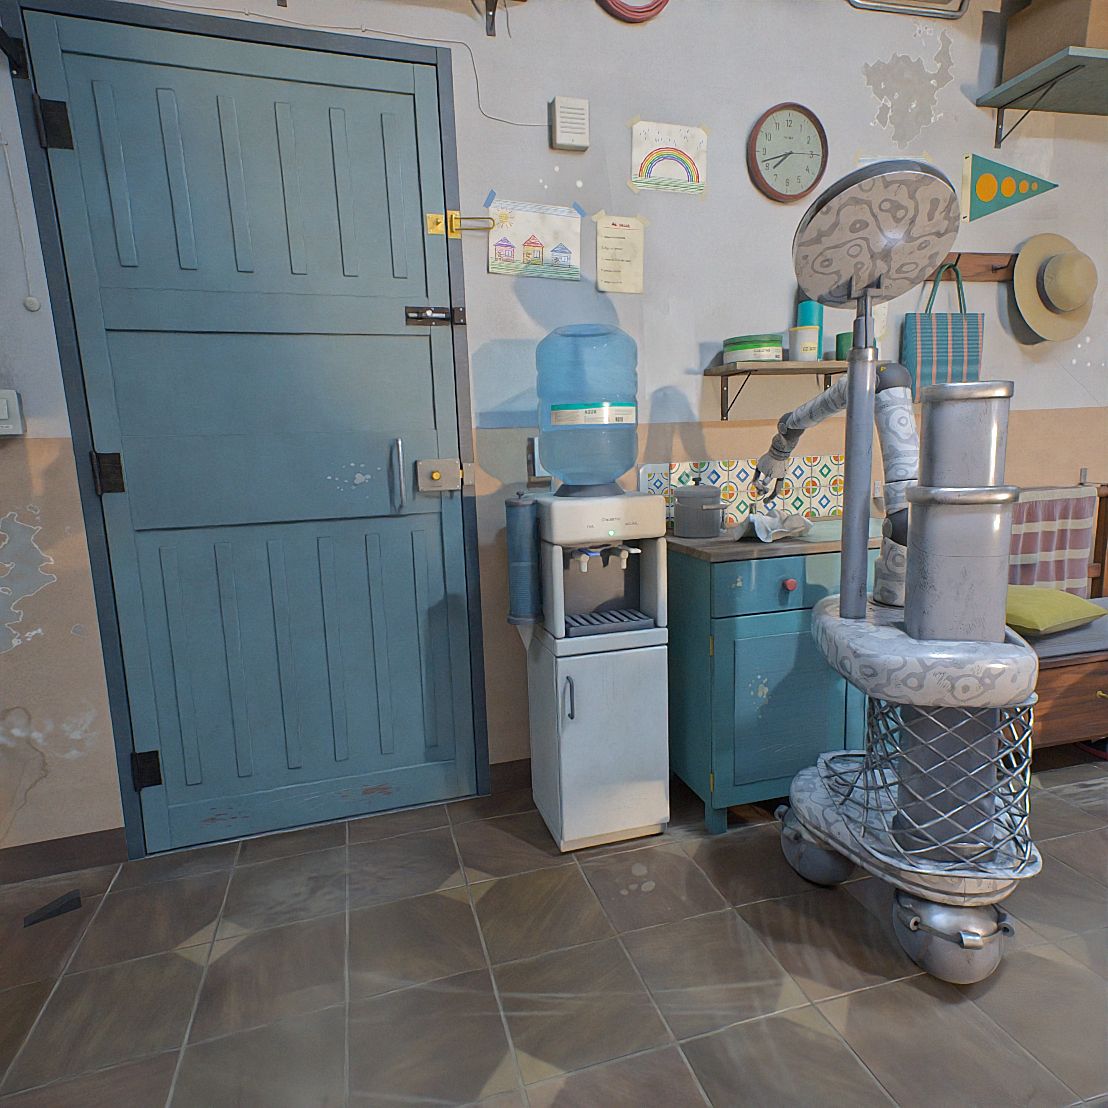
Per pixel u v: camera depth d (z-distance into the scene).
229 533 1.925
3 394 1.698
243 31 1.764
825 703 1.961
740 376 2.265
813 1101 1.196
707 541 1.988
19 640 1.811
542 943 1.570
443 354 2.003
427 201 1.935
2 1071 1.328
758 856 1.863
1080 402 2.661
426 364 2.005
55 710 1.857
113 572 1.851
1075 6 2.107
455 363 2.011
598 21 1.992
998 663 1.254
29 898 1.823
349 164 1.879
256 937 1.630
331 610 2.022
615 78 2.026
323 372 1.933
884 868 1.437
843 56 2.208
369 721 2.105
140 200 1.766
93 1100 1.257
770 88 2.157
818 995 1.410
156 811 1.964
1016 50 2.263
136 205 1.765
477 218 1.945
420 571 2.077
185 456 1.860
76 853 1.921
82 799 1.905
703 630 1.888
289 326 1.884
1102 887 1.722
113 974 1.544
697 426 2.249
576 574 1.890
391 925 1.648
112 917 1.729
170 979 1.520
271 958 1.563
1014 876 1.336
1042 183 2.473
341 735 2.081
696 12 2.064
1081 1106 1.192
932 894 1.381
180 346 1.831
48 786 1.879
